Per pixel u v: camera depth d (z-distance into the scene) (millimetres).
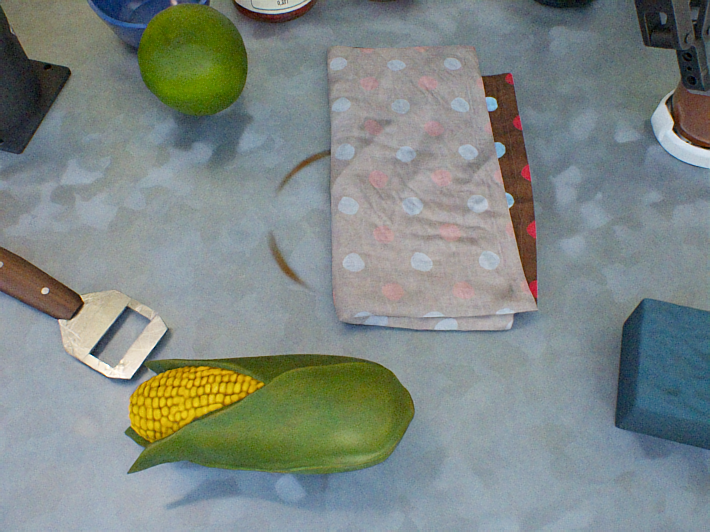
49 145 488
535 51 536
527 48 537
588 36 544
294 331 423
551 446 391
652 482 382
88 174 476
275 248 450
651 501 377
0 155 483
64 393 403
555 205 468
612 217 464
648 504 376
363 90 500
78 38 537
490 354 417
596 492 379
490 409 401
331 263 445
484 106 500
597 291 438
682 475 384
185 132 495
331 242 453
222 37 449
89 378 407
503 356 416
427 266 434
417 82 507
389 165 470
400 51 528
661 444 392
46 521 369
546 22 551
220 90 458
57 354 414
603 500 377
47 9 552
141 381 407
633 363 386
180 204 466
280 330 423
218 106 470
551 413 400
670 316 390
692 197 472
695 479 383
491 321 420
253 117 502
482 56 533
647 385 370
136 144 489
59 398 401
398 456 387
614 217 464
